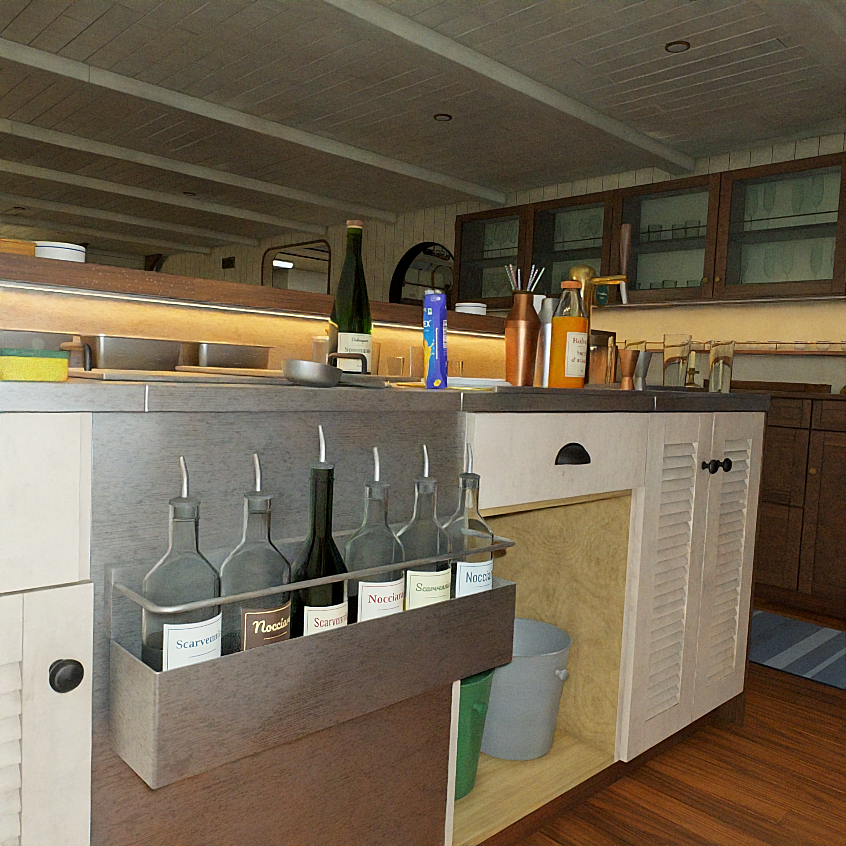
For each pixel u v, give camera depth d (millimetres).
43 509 761
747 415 1915
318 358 1574
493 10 2510
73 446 777
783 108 3262
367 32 2562
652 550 1632
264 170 4704
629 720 1624
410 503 1142
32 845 780
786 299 3524
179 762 760
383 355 1802
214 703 783
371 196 5273
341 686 901
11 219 6599
